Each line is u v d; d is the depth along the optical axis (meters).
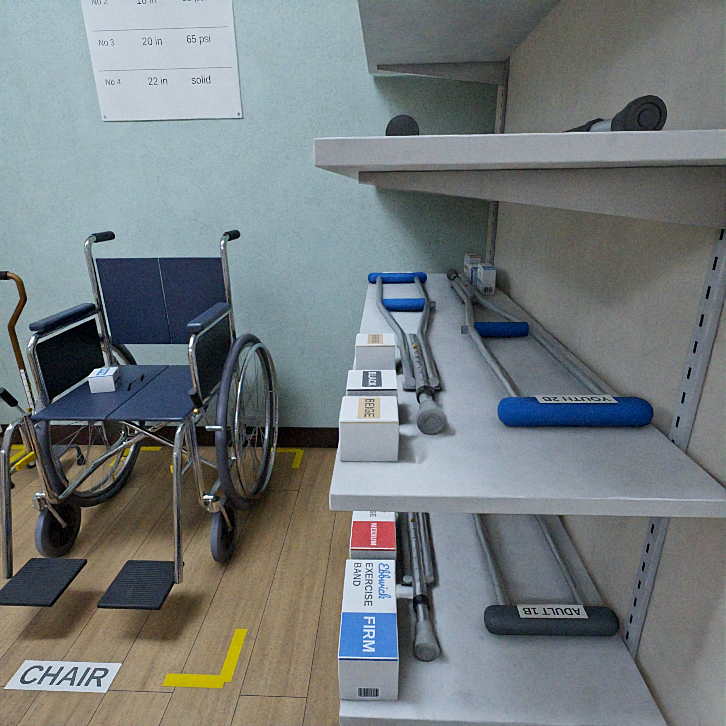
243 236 1.789
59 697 1.064
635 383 0.705
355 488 0.507
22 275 1.881
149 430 1.506
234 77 1.605
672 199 0.493
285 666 1.125
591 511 0.491
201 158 1.702
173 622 1.245
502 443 0.592
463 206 1.716
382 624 0.652
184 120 1.662
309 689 1.073
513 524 0.958
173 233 1.797
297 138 1.665
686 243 0.586
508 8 1.011
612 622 0.704
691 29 0.578
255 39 1.569
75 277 1.873
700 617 0.559
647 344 0.673
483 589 0.804
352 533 0.826
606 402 0.615
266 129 1.660
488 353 0.837
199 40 1.573
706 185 0.487
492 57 1.389
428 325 1.107
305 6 1.531
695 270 0.569
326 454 2.025
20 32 1.594
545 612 0.716
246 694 1.064
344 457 0.555
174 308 1.614
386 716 0.613
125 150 1.705
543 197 0.498
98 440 2.118
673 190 0.490
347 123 1.641
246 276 1.840
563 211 0.994
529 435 0.610
